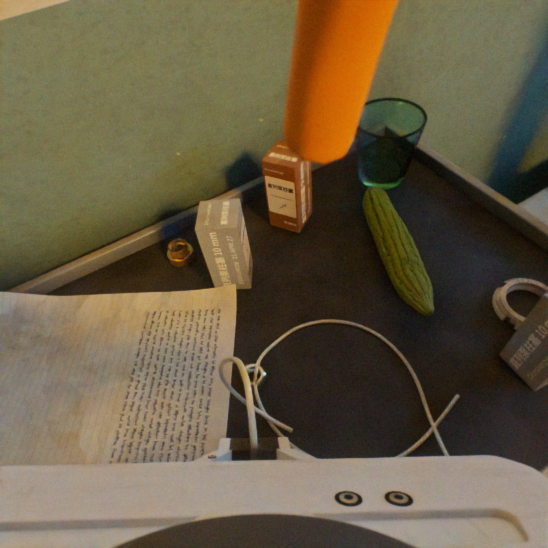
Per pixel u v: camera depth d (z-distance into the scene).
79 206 0.453
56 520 0.111
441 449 0.324
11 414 0.378
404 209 0.491
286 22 0.433
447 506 0.117
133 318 0.432
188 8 0.377
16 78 0.347
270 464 0.144
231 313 0.421
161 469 0.140
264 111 0.493
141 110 0.417
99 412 0.371
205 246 0.387
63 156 0.409
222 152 0.501
